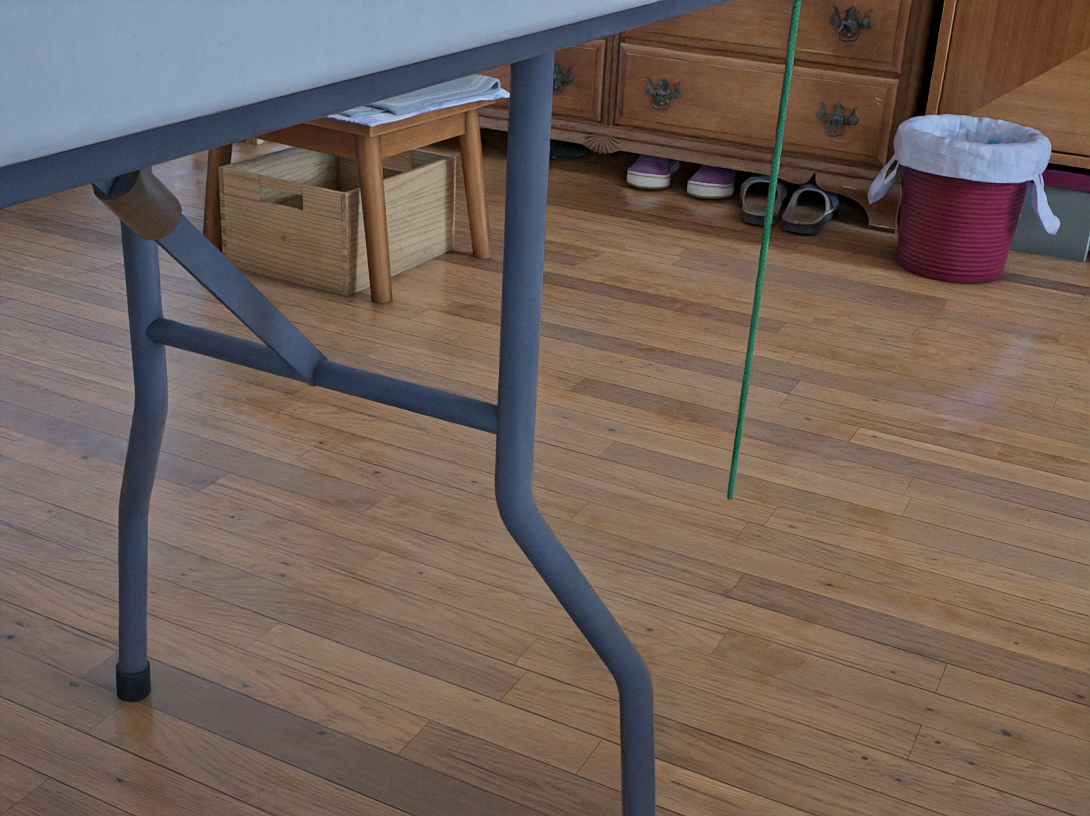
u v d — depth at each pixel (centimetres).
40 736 116.2
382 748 117.0
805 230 267.0
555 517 156.5
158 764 113.7
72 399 179.5
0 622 131.5
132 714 119.6
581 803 111.9
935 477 171.2
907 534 157.1
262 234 226.0
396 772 114.3
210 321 208.1
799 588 144.8
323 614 135.6
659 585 144.0
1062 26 246.1
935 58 257.7
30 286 218.3
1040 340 219.2
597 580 144.3
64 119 26.5
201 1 29.2
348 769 114.3
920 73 262.4
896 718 124.7
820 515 160.3
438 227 241.4
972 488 168.9
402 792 112.0
